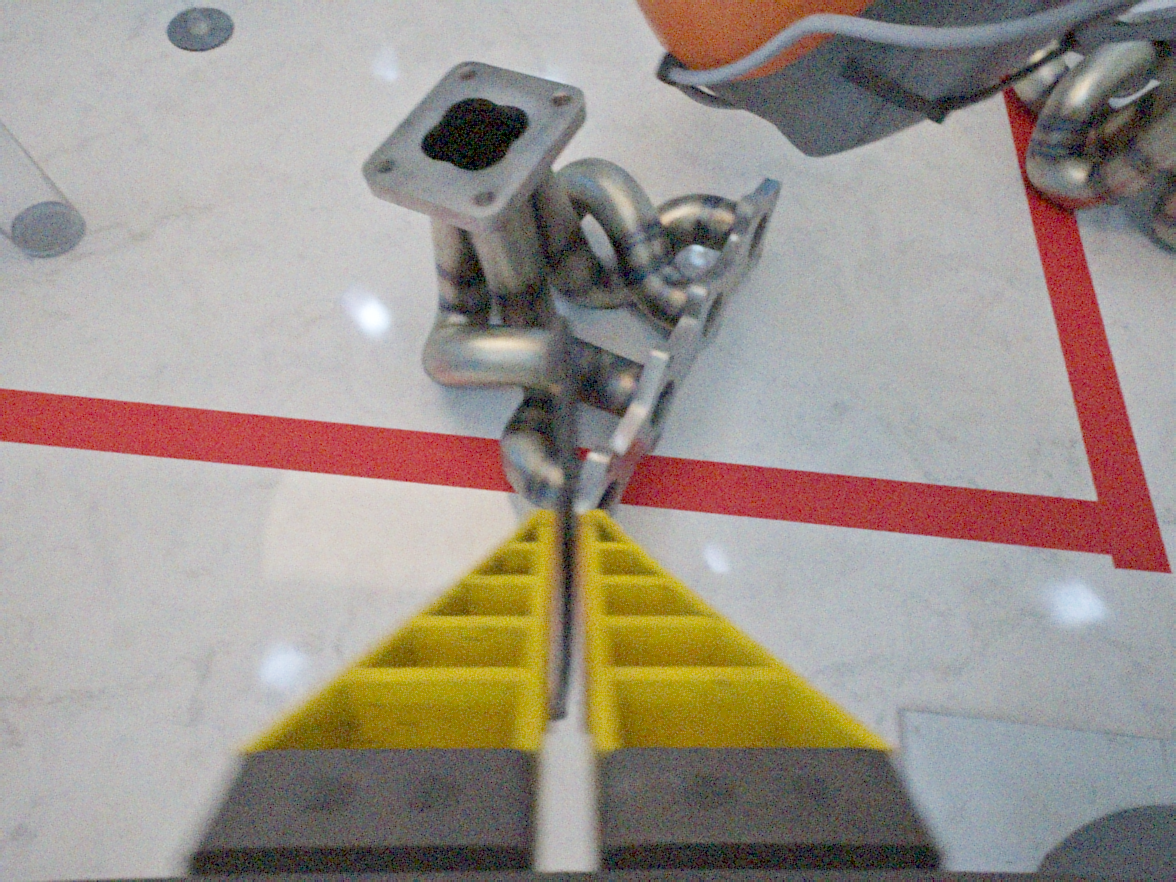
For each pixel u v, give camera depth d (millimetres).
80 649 424
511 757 78
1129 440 514
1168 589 470
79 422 483
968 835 397
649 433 454
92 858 382
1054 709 436
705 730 95
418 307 534
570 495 137
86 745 404
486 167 462
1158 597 468
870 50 248
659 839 69
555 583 125
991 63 226
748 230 483
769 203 506
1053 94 566
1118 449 511
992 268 574
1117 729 433
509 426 450
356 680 92
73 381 496
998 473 499
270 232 556
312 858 68
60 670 419
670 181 597
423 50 647
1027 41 217
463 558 457
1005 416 518
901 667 442
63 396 491
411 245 557
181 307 524
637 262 473
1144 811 398
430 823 70
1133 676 446
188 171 577
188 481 470
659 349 426
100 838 386
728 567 463
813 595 458
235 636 431
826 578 463
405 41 651
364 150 595
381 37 651
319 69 631
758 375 523
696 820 71
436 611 109
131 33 638
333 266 546
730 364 526
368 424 493
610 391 447
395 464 481
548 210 429
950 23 237
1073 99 552
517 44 656
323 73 629
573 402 142
